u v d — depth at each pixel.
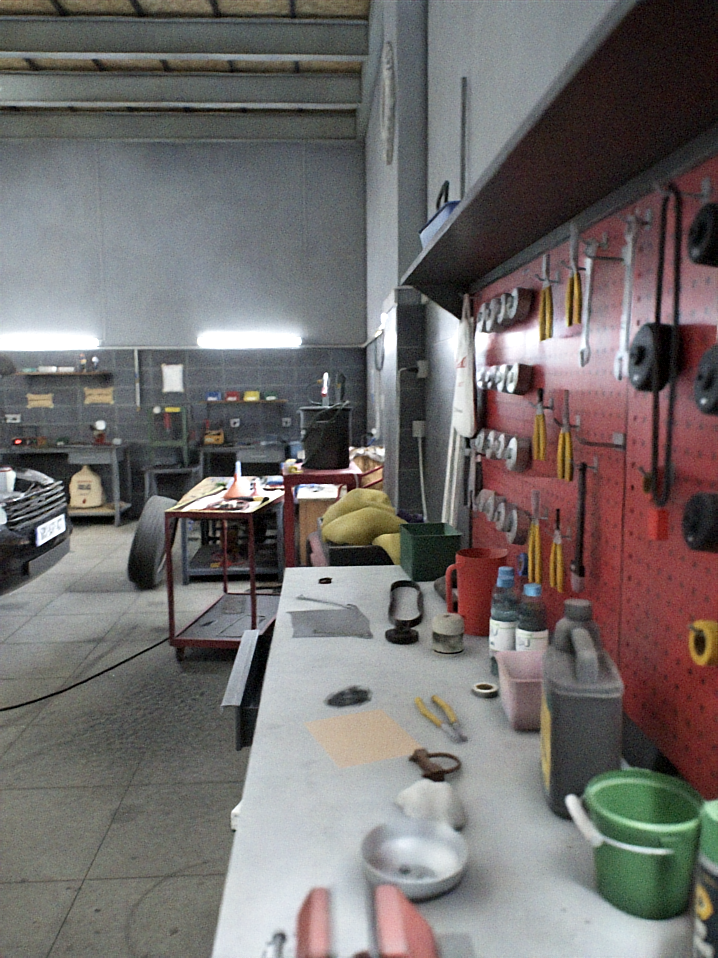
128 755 3.383
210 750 3.421
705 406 0.952
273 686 1.678
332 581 2.554
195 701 3.949
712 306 1.033
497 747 1.389
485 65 2.543
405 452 4.090
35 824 2.860
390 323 4.299
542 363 1.831
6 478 5.264
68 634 5.028
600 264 1.499
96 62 7.150
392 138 4.059
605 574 1.444
